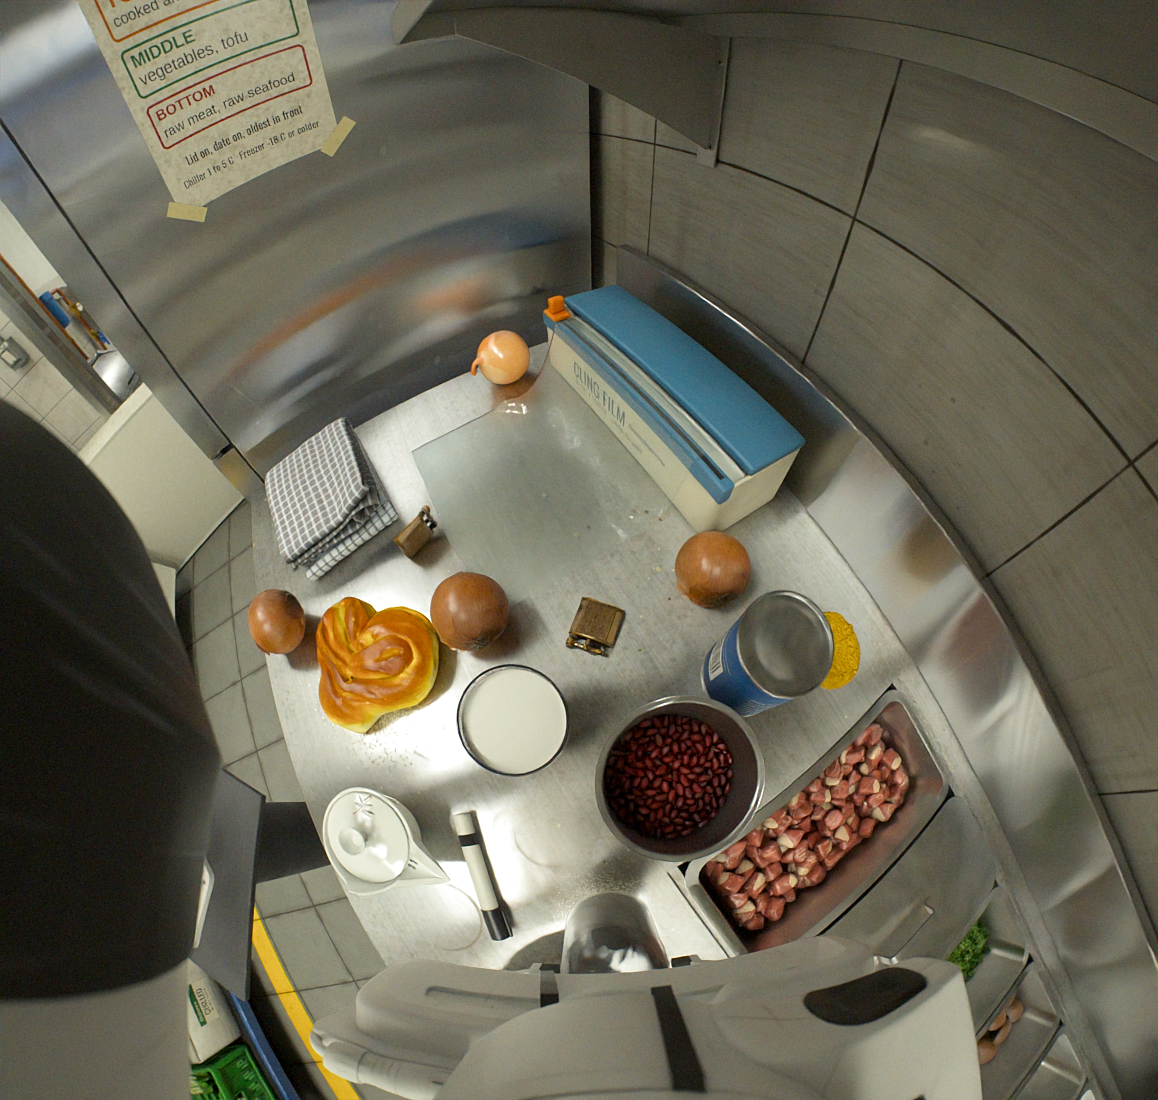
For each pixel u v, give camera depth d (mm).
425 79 238
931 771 330
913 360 265
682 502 451
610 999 56
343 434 448
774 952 110
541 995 77
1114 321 88
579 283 629
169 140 133
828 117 178
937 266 193
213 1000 423
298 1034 536
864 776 371
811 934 253
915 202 174
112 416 930
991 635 263
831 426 377
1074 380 133
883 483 344
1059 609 196
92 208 121
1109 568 143
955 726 330
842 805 360
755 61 180
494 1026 67
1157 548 101
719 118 256
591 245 620
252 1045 396
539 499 485
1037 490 195
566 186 458
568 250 562
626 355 484
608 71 195
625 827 304
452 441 532
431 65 226
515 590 434
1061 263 103
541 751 269
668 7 158
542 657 402
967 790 297
